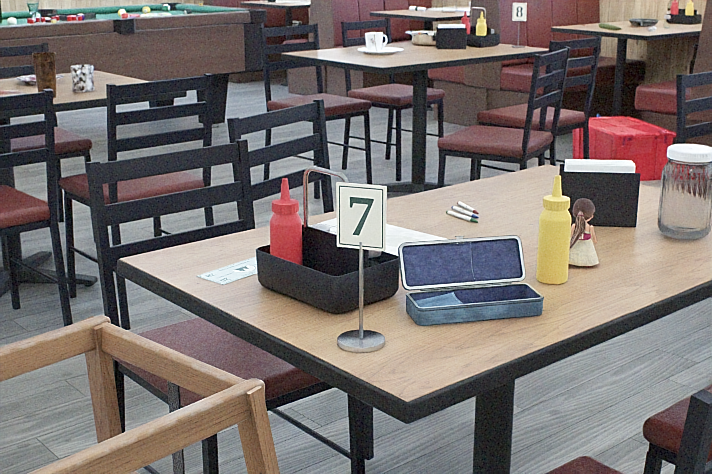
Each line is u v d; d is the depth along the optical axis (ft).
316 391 6.731
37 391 9.740
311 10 27.008
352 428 7.054
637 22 21.400
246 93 28.588
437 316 4.799
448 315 4.811
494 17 22.126
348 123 18.814
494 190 7.388
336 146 21.267
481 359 4.420
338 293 4.879
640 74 23.653
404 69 14.753
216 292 5.259
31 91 12.270
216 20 21.886
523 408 9.399
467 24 17.334
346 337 4.597
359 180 18.276
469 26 17.375
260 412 4.211
